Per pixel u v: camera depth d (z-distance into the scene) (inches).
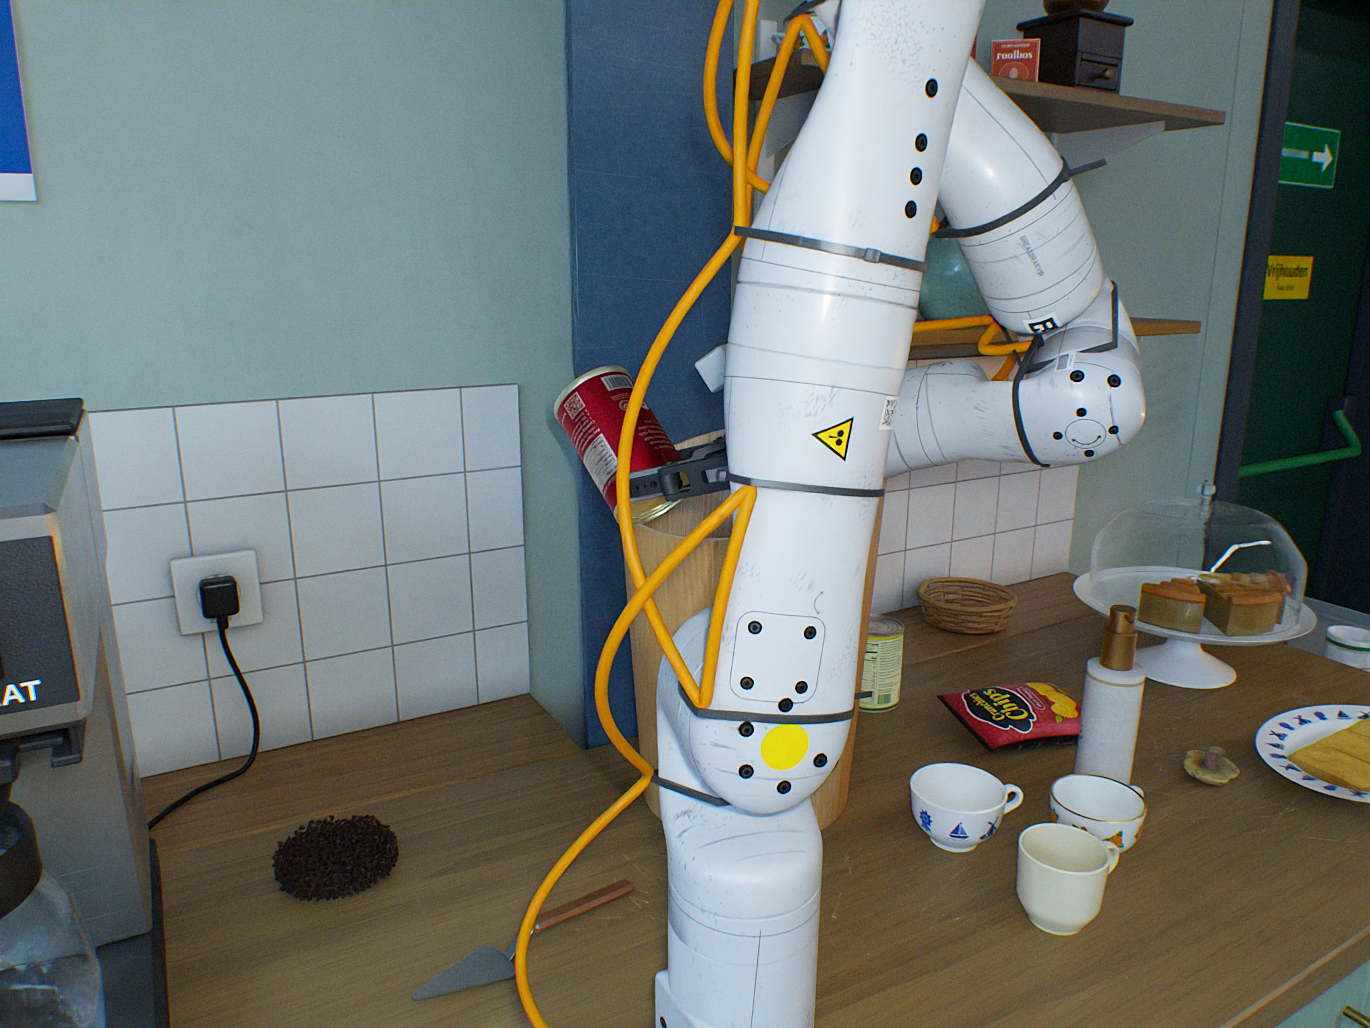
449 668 45.99
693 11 38.70
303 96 37.96
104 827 26.41
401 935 30.75
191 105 36.12
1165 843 35.59
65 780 25.66
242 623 40.30
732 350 18.71
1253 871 33.81
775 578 18.41
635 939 30.65
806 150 17.06
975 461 60.66
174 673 39.84
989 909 32.01
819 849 21.63
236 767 41.08
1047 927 30.64
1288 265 87.67
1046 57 51.38
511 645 47.36
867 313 17.41
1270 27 66.94
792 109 46.06
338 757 42.02
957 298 49.46
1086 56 50.05
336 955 29.79
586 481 40.96
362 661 43.78
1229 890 32.79
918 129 16.98
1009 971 29.12
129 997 25.24
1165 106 50.39
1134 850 35.19
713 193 40.95
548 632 48.76
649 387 41.47
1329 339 94.02
